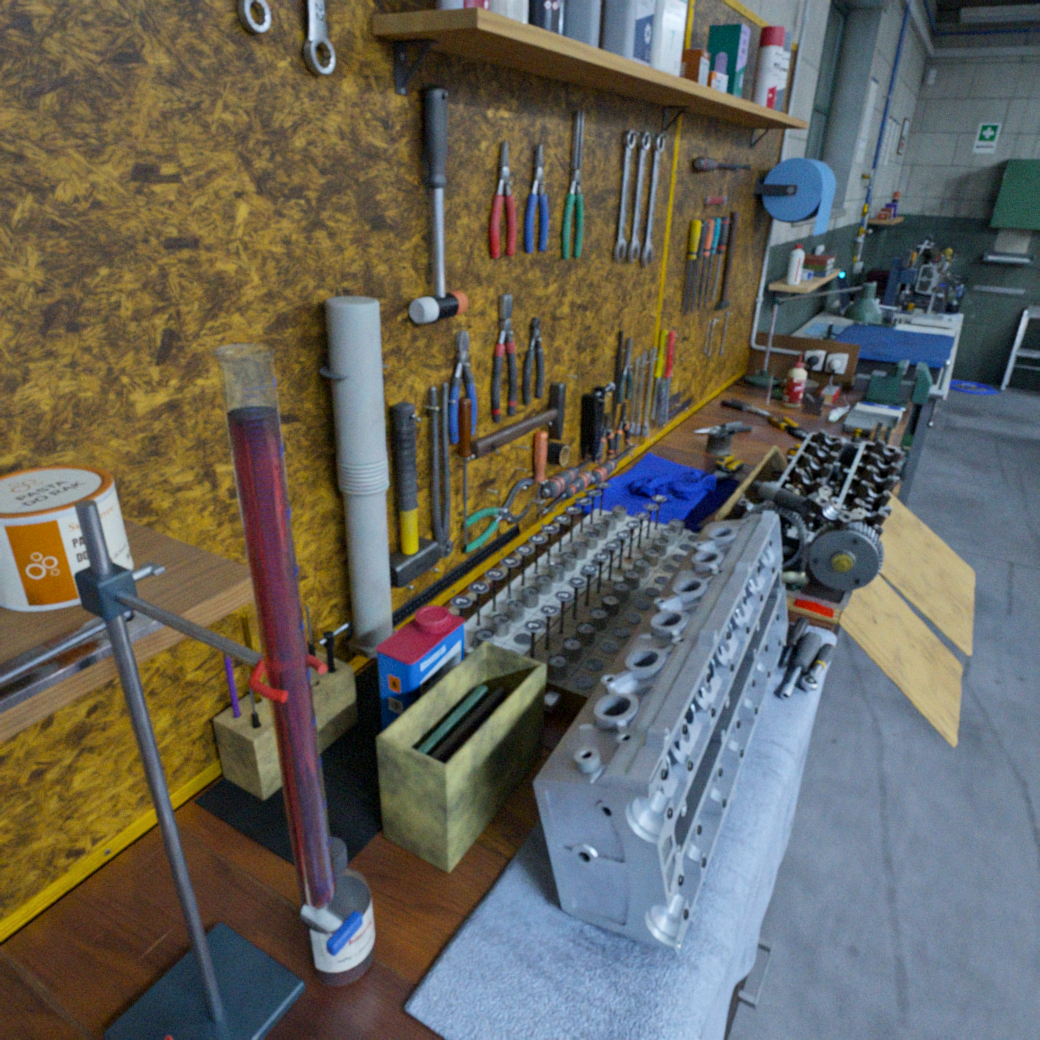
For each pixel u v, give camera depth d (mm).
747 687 990
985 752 2264
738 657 935
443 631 943
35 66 568
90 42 598
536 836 857
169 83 662
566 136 1287
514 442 1398
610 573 1315
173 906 766
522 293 1289
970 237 6159
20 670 474
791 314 3569
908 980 1606
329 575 1025
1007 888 1825
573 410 1594
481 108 1062
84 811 773
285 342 854
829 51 3864
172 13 649
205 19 676
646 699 759
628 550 1429
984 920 1744
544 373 1406
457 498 1269
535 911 771
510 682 948
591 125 1355
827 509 1233
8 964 704
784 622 1223
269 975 691
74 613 549
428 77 951
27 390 622
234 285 775
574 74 1139
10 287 592
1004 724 2384
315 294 876
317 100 809
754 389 2705
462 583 1351
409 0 889
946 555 1788
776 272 3061
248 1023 651
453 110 1010
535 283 1319
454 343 1148
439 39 865
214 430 799
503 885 797
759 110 1735
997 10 5270
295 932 745
